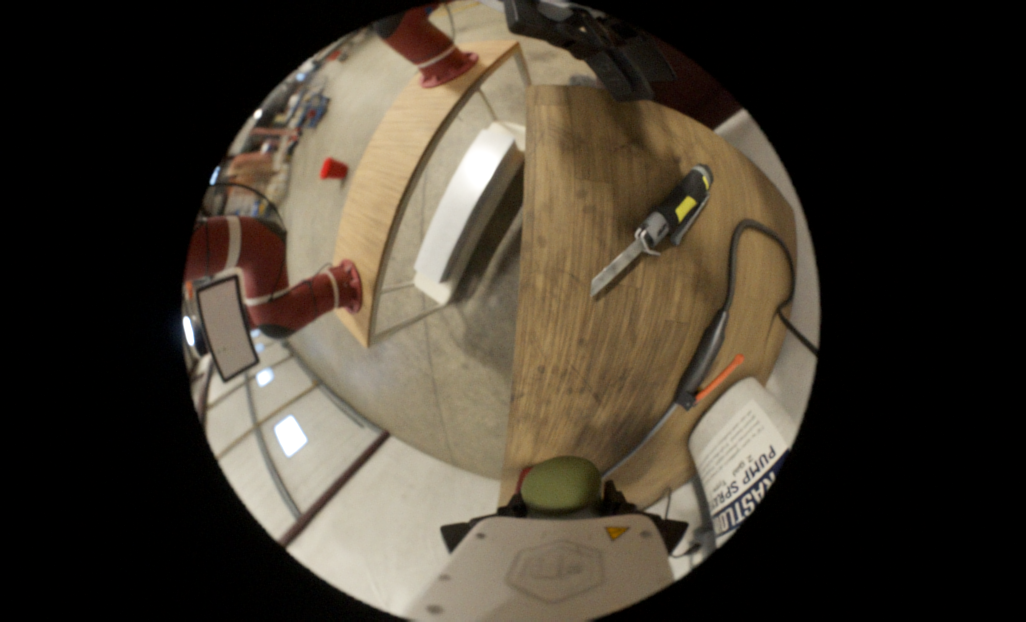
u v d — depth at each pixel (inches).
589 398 8.45
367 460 74.04
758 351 3.84
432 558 28.51
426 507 56.96
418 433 82.72
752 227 2.67
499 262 44.05
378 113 36.22
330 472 54.09
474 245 39.22
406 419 81.25
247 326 6.27
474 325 51.14
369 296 19.80
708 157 2.77
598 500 2.83
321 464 55.61
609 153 4.94
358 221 17.20
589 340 7.63
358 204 16.52
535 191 6.44
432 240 36.61
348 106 35.73
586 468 3.74
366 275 19.00
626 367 7.43
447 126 12.24
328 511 29.04
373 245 17.41
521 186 36.94
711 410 5.61
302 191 64.09
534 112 5.04
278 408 70.04
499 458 69.33
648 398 7.46
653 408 7.50
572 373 8.31
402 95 10.22
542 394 9.14
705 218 4.20
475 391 58.77
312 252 71.15
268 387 84.63
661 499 9.83
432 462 86.69
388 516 44.70
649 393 7.37
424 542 36.49
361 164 14.74
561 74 20.29
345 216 17.72
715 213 3.83
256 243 4.80
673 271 5.61
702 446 4.95
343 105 35.56
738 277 4.05
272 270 7.22
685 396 5.70
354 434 90.37
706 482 2.99
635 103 3.22
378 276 18.85
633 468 9.18
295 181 66.38
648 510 11.56
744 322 4.30
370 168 14.61
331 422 91.44
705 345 5.13
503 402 56.90
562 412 9.16
